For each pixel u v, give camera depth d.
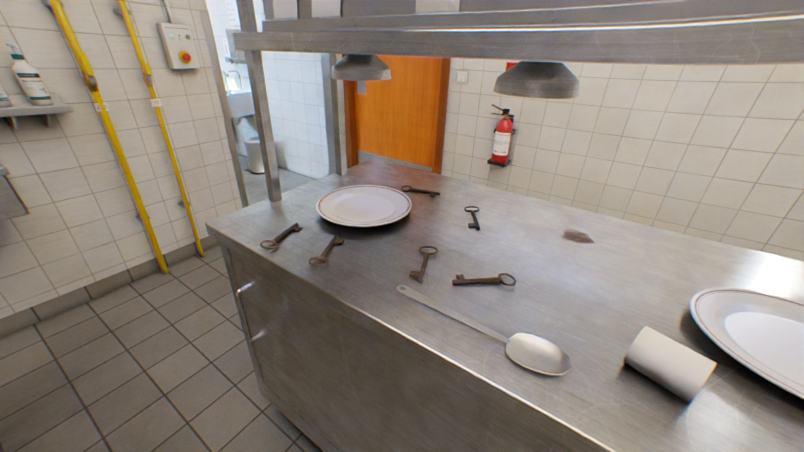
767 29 0.339
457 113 2.456
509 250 0.806
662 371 0.463
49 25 1.516
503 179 2.437
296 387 1.038
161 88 1.899
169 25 1.800
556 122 2.092
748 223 1.755
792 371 0.513
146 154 1.930
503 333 0.571
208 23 1.999
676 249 0.825
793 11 0.331
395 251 0.793
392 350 0.654
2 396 1.418
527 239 0.855
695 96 1.689
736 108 1.628
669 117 1.772
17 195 1.349
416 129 2.774
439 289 0.672
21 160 1.558
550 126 2.120
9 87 1.477
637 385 0.487
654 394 0.476
